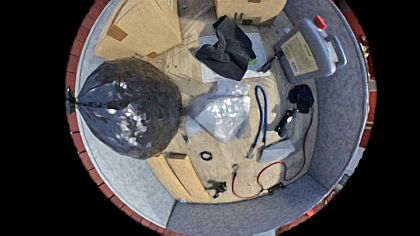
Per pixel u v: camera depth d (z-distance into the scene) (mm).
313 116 320
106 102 79
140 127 134
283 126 285
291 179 303
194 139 323
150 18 149
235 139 322
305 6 181
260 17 280
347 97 123
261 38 335
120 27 105
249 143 320
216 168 317
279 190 279
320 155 239
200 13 343
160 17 165
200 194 272
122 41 152
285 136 319
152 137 164
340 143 120
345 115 129
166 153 320
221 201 303
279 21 340
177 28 298
